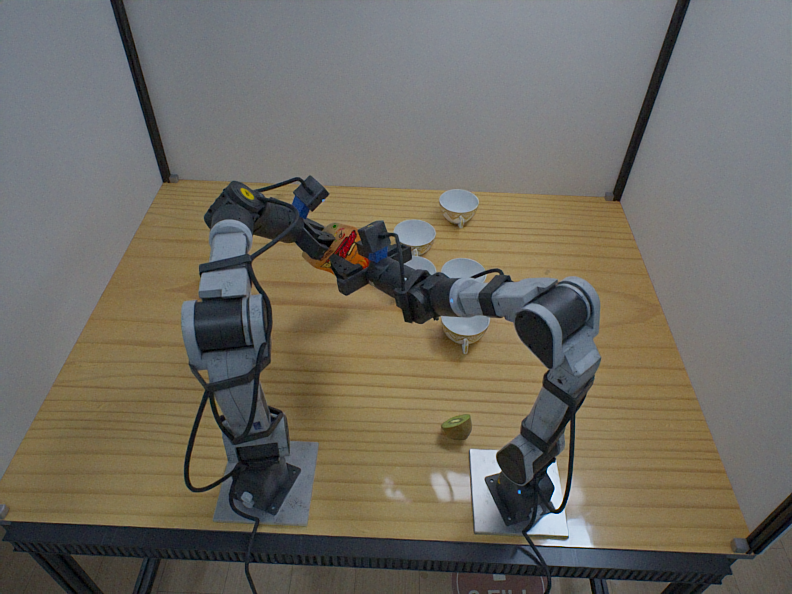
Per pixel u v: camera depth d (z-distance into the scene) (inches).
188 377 46.41
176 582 69.52
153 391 45.40
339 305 52.34
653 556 37.59
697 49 48.52
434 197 64.13
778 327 36.68
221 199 34.29
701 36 47.95
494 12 52.04
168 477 40.45
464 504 39.60
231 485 36.22
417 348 49.07
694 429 44.19
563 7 51.56
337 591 69.25
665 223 53.04
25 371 42.17
